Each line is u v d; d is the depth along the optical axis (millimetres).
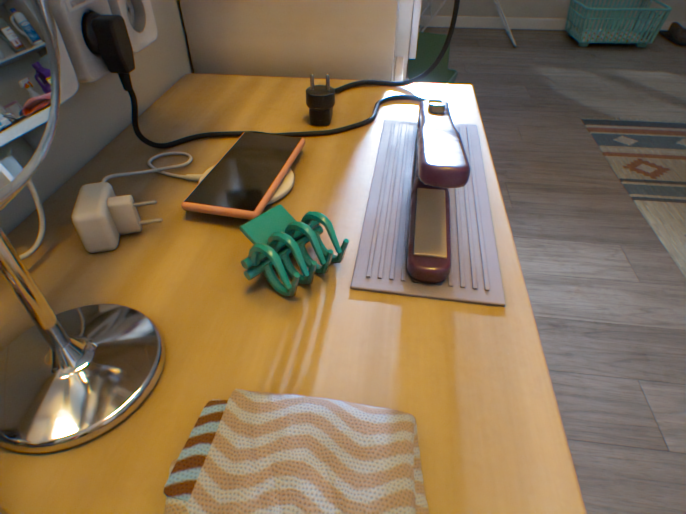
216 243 394
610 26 3502
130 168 494
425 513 218
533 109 2472
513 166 2007
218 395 280
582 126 2307
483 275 355
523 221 1696
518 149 2126
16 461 250
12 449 251
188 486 223
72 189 462
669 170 1960
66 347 272
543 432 261
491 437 259
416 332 317
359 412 246
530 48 3293
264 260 342
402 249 381
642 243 1592
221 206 402
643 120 2354
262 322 325
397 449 228
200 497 218
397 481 215
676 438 1052
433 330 318
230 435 241
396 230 399
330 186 463
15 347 296
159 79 655
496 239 395
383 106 617
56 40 232
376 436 233
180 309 335
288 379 289
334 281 357
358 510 209
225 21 691
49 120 220
